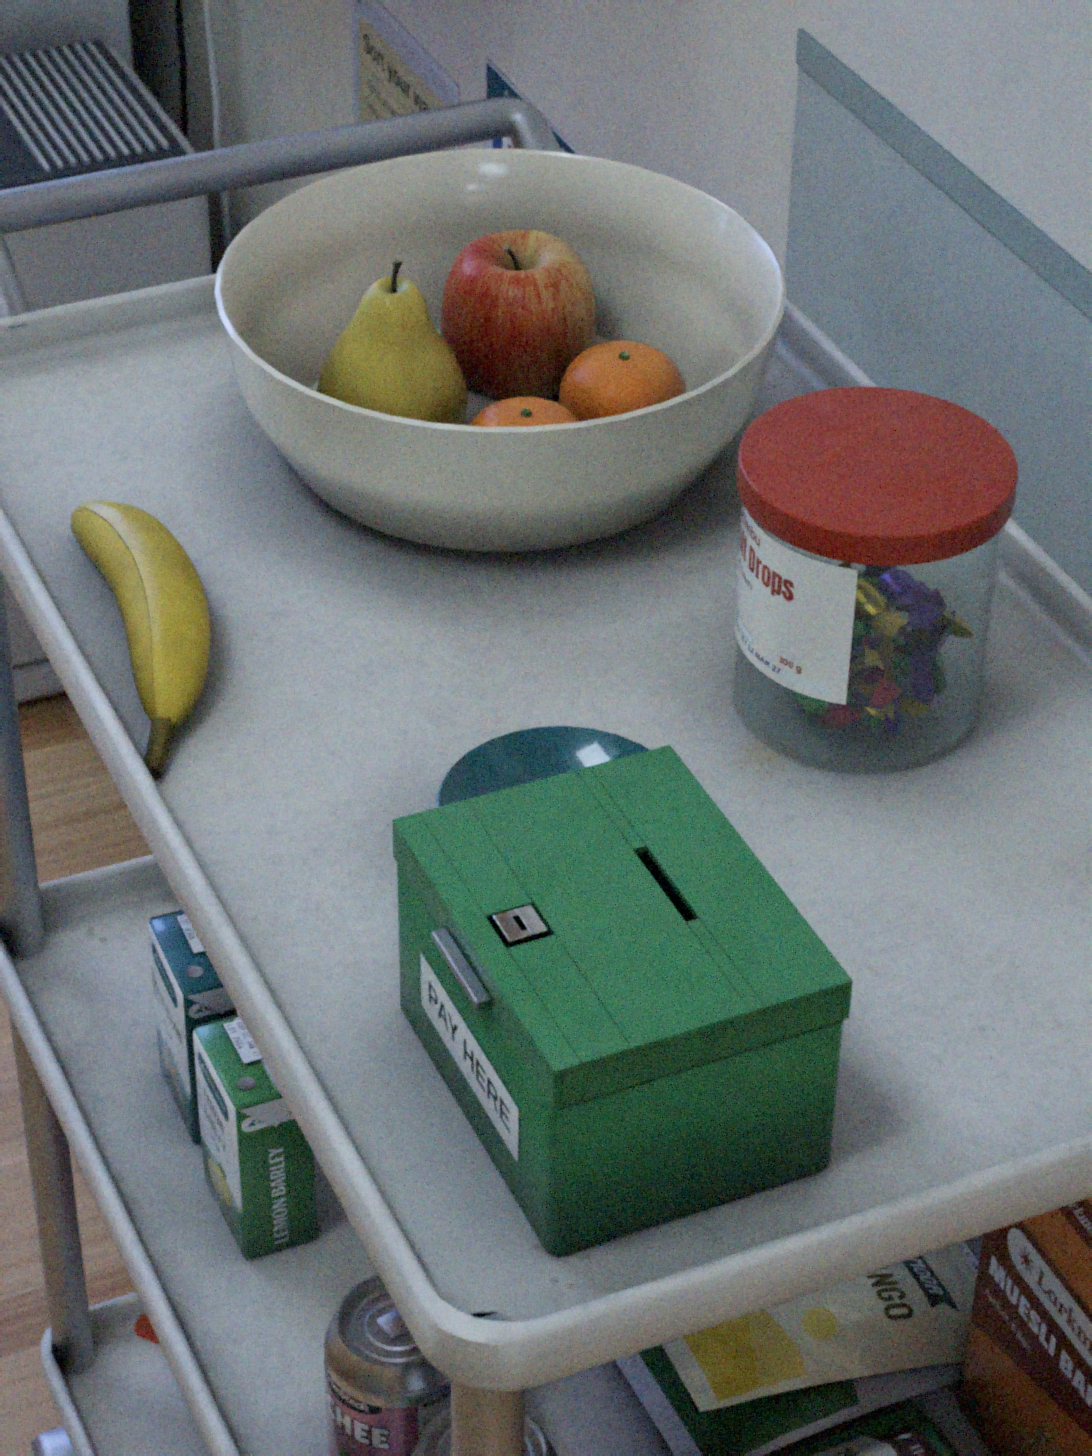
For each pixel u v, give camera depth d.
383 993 1.151
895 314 1.619
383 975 1.159
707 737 1.278
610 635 1.334
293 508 1.409
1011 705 1.298
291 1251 1.530
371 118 2.316
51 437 1.455
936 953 1.173
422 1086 1.112
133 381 1.496
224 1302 1.502
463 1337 0.992
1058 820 1.237
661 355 1.422
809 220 1.685
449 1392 1.340
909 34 1.535
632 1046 1.000
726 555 1.384
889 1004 1.150
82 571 1.367
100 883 1.726
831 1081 1.053
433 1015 1.101
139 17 2.853
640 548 1.387
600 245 1.509
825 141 1.644
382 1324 1.345
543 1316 1.026
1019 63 1.445
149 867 1.735
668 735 1.278
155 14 2.800
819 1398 1.437
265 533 1.393
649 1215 1.053
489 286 1.435
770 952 1.037
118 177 1.552
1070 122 1.417
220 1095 1.476
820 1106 1.058
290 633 1.332
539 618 1.343
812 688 1.238
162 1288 1.482
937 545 1.189
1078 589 1.328
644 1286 1.008
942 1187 1.045
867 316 1.649
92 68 2.570
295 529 1.396
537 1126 1.020
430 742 1.272
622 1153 1.028
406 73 2.221
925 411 1.255
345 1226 1.544
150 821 1.205
